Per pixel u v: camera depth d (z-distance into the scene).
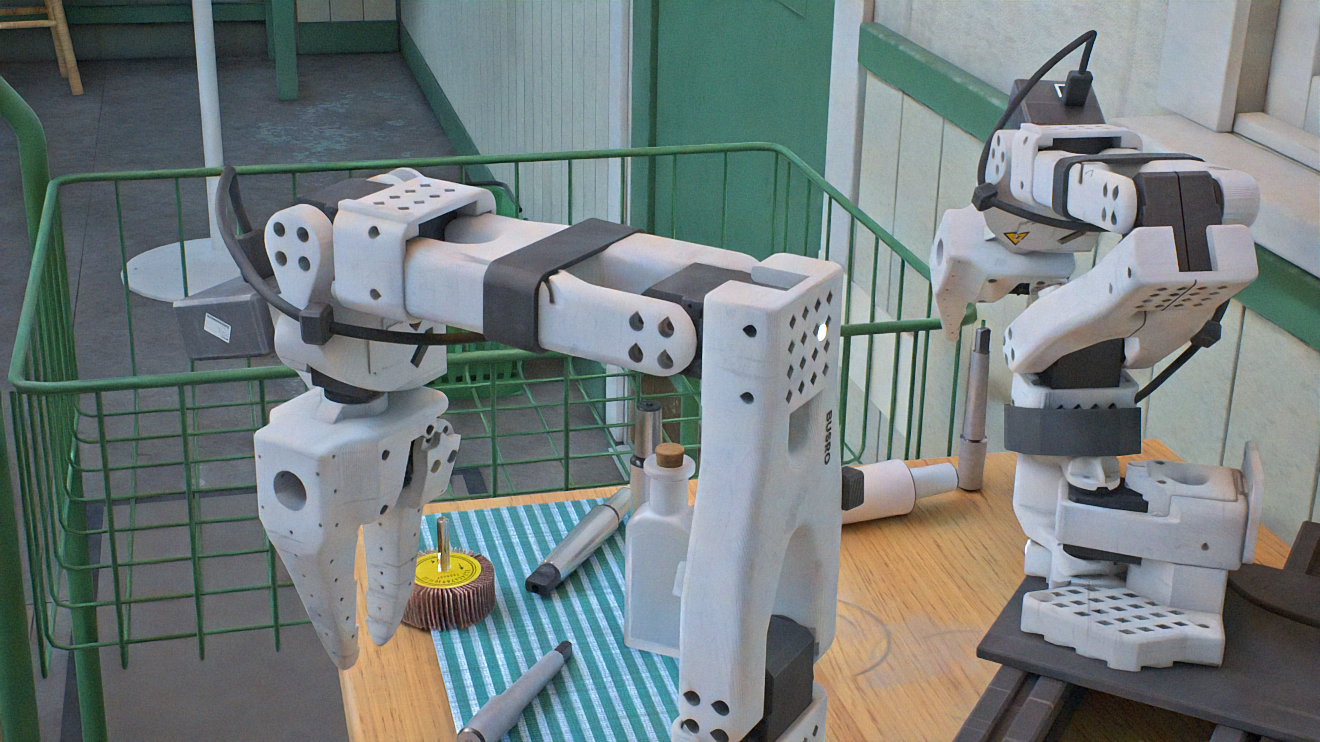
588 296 0.539
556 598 0.928
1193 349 0.807
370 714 0.831
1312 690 0.797
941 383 1.623
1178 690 0.794
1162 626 0.816
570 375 3.266
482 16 4.075
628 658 0.875
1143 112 1.266
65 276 1.508
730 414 0.525
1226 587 0.881
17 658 1.106
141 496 1.381
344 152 4.631
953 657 0.886
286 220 0.589
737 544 0.528
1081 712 0.844
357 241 0.577
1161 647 0.807
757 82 2.172
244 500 2.767
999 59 1.485
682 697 0.554
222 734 2.186
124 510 2.731
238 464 2.897
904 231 1.683
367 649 0.884
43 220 1.365
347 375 0.608
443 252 0.568
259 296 0.656
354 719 0.829
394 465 0.625
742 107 2.240
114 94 5.144
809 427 0.552
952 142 1.561
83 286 3.661
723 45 2.302
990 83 1.505
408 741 0.812
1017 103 0.897
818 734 0.594
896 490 1.008
